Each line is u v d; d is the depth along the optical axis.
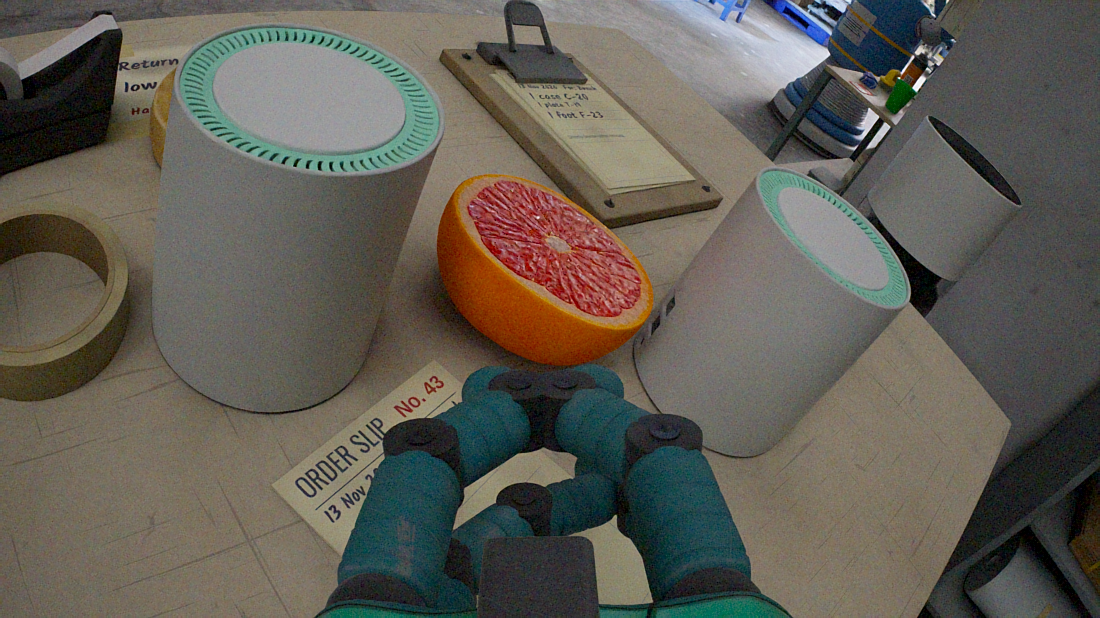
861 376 0.490
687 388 0.354
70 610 0.175
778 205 0.326
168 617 0.194
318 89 0.227
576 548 0.086
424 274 0.367
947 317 1.866
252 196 0.196
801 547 0.346
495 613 0.075
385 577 0.114
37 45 0.347
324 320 0.244
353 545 0.122
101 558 0.194
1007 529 1.325
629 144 0.542
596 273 0.338
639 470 0.150
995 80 1.597
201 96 0.200
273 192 0.195
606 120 0.555
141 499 0.218
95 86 0.292
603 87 0.609
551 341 0.306
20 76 0.261
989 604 1.463
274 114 0.208
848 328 0.306
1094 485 1.457
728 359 0.335
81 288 0.261
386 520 0.128
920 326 0.602
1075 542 1.278
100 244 0.255
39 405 0.217
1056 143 1.511
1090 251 1.501
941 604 1.506
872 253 0.340
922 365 0.551
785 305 0.308
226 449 0.250
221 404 0.262
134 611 0.189
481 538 0.179
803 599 0.321
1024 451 1.740
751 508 0.351
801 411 0.354
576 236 0.356
